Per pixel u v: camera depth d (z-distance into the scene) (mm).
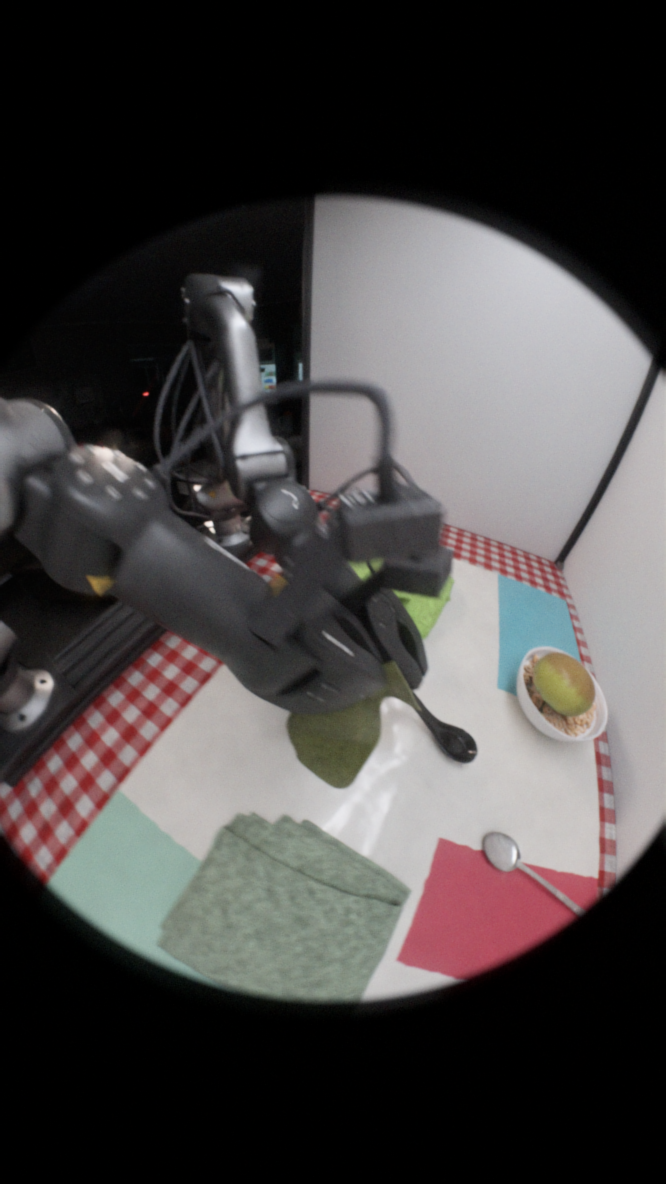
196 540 145
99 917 140
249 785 278
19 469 83
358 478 250
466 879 202
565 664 271
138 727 313
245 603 154
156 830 224
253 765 297
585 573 535
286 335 3572
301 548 134
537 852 210
